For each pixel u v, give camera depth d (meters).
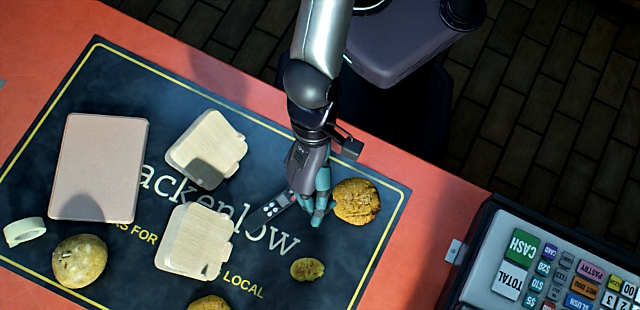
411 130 1.904
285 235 1.121
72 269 1.012
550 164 2.198
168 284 1.076
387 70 1.174
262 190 1.138
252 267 1.099
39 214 1.083
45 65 1.155
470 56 2.275
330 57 0.877
